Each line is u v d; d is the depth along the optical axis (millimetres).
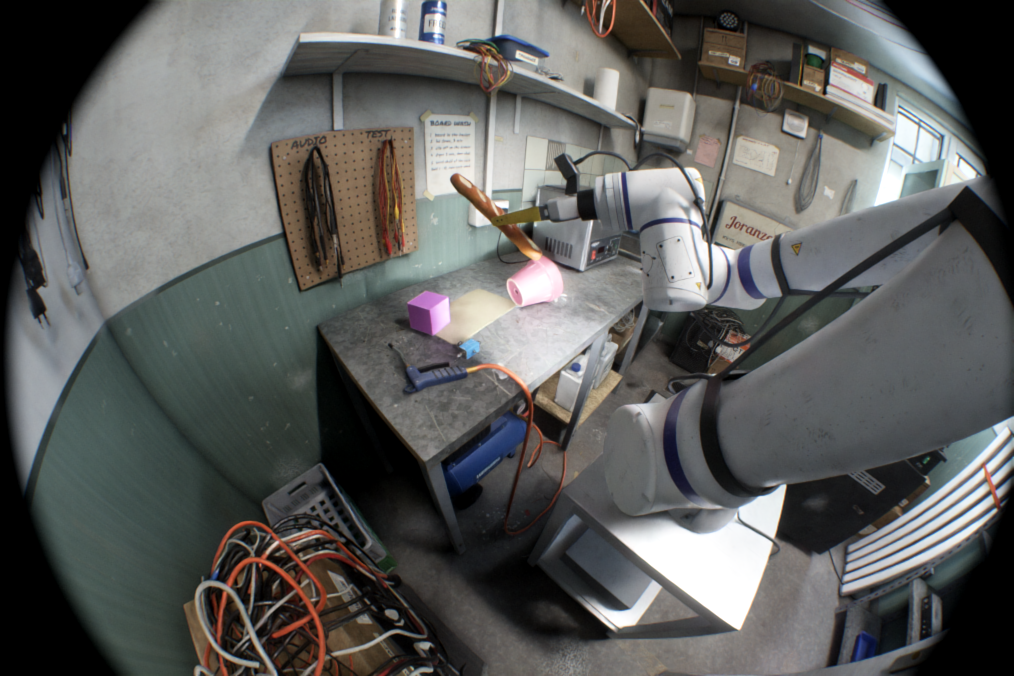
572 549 840
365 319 774
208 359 500
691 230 342
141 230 243
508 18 572
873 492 540
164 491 285
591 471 572
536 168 1100
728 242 1549
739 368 1915
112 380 221
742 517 465
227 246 444
